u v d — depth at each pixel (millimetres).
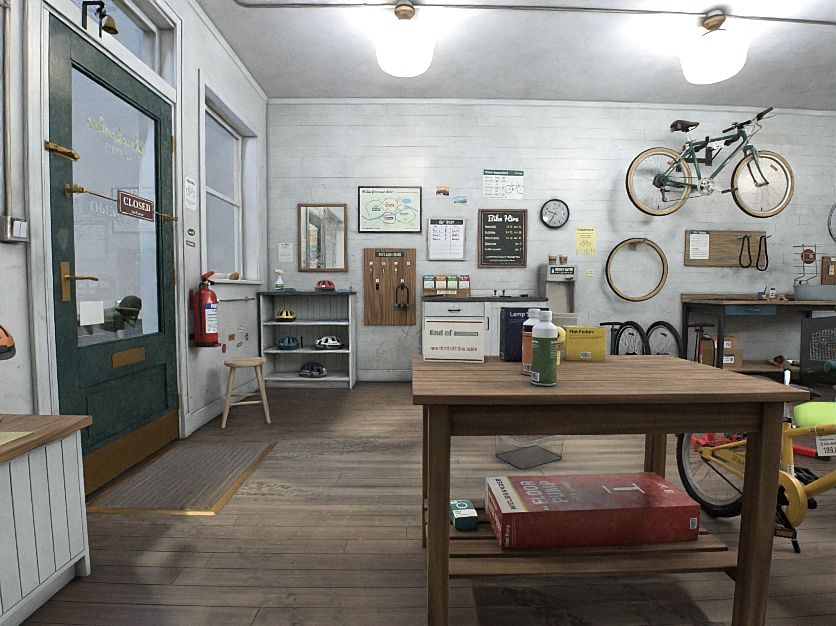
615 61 3497
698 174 3982
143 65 2229
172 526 1669
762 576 1063
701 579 1355
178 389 2648
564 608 1242
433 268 4365
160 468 2207
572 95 4143
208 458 2354
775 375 4460
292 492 1977
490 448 2546
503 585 1347
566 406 1041
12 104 1485
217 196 3499
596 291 4399
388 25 2649
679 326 4431
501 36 3174
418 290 4376
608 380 1152
